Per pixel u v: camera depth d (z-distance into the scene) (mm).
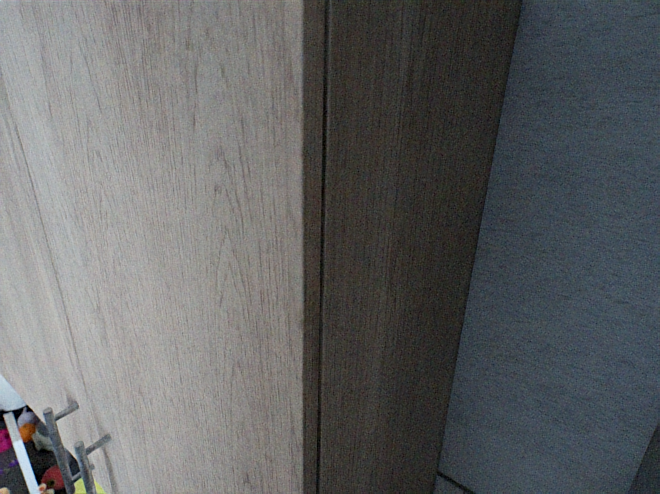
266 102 236
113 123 343
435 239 418
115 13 296
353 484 417
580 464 544
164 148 310
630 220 431
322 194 258
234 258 300
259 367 323
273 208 259
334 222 271
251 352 323
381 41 259
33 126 440
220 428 393
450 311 520
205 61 256
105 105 342
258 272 288
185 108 282
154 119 307
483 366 585
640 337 459
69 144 403
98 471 709
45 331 649
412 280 399
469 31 352
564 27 416
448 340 547
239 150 262
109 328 486
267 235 270
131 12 285
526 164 473
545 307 509
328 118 239
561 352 514
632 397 482
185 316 369
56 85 382
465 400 621
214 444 411
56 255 518
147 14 276
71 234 469
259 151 252
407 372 456
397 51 276
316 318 287
